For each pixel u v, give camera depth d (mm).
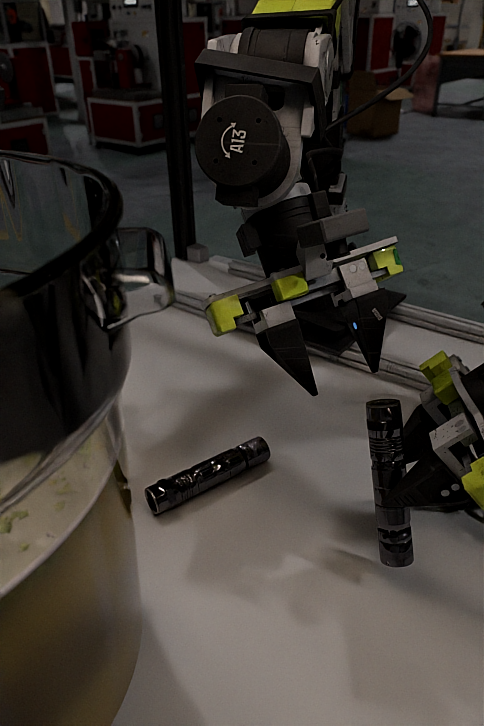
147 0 5322
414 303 2747
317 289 447
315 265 413
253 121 353
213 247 3443
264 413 634
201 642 403
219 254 3341
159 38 856
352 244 784
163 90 894
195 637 407
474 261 3198
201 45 5852
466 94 9630
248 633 409
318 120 392
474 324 767
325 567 457
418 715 359
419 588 439
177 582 447
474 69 8283
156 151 5900
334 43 457
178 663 391
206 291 915
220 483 540
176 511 510
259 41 413
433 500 385
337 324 737
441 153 5642
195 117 6103
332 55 429
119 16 5611
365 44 7854
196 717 360
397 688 374
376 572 452
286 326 414
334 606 427
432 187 4554
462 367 450
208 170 363
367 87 6192
